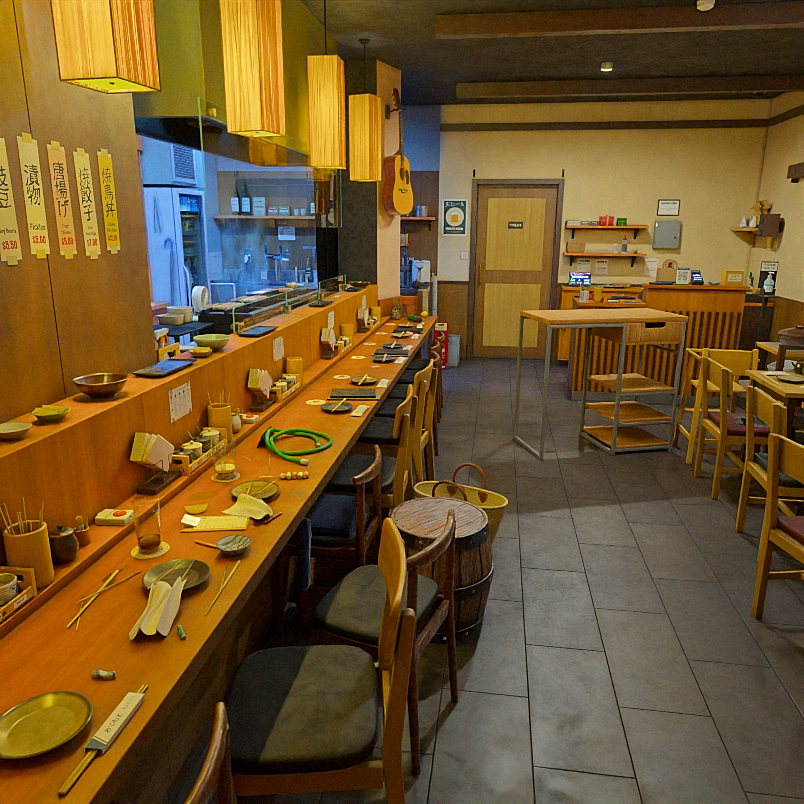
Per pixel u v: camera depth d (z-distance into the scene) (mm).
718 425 3990
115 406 1889
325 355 4109
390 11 4219
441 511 2675
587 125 7231
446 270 7851
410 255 7865
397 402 4356
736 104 7005
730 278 5754
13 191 1714
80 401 1923
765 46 4974
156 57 1826
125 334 2254
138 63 1761
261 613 2457
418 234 7791
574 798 1872
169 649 1325
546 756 2018
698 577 3061
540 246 7708
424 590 2107
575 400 6183
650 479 4250
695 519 3672
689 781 1935
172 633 1377
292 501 2038
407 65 5617
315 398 3259
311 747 1459
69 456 1694
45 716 1132
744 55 5231
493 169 7495
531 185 7541
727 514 3741
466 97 6344
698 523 3622
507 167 7470
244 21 2657
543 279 7802
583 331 6043
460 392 6442
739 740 2092
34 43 1770
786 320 6354
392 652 1366
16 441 1567
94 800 988
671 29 4148
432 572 2460
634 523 3614
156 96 2833
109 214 2132
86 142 2003
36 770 1033
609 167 7325
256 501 1975
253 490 2096
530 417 5614
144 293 2363
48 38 1822
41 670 1261
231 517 1912
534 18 4200
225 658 2134
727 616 2757
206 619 1426
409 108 7455
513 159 7440
